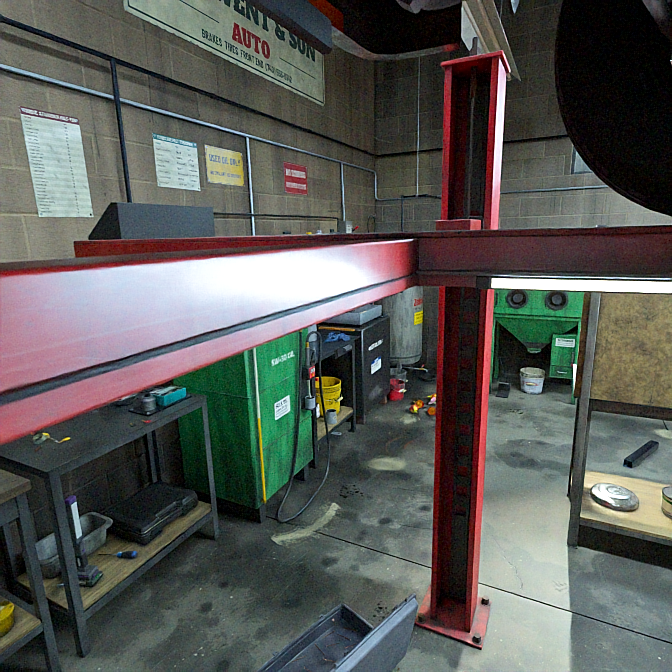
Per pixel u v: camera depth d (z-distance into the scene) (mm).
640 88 828
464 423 1960
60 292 289
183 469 3106
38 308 278
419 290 5194
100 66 2340
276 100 3713
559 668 1851
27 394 266
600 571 2365
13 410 269
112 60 2337
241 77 3313
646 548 2524
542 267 873
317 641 1984
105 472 2560
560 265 858
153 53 2620
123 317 332
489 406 4601
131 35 2484
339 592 2273
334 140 4538
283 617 2133
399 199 5578
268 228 3757
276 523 2828
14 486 1638
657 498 2645
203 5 2927
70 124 2224
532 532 2682
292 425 3037
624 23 817
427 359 5871
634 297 2143
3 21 1892
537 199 4905
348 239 1046
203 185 3057
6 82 1965
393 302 5135
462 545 2091
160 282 360
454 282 956
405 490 3151
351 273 678
